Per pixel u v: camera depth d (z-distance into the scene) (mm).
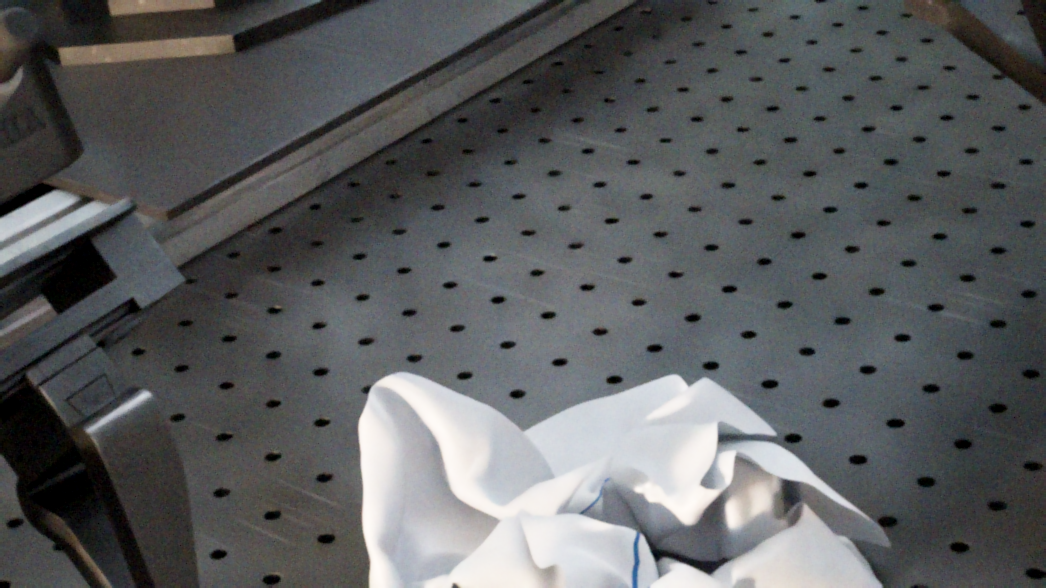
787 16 996
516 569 564
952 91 894
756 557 553
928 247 767
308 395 718
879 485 632
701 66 950
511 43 960
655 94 926
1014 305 722
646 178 848
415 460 620
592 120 908
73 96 878
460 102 938
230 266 816
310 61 885
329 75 868
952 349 699
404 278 790
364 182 874
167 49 906
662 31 995
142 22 928
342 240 826
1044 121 856
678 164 857
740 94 916
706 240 792
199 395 726
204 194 778
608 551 566
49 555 646
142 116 849
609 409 672
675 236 798
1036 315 714
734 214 809
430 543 607
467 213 836
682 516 560
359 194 864
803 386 688
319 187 875
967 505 617
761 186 829
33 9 960
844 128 871
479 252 803
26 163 368
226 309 783
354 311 771
